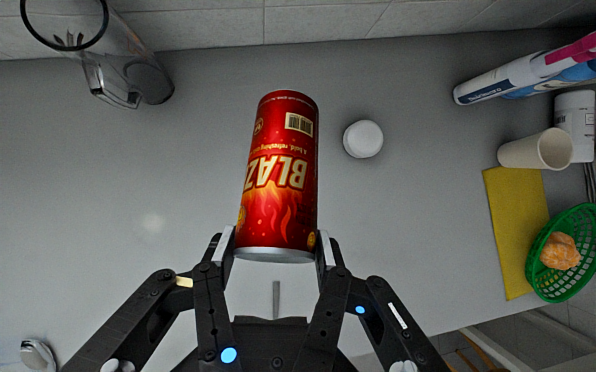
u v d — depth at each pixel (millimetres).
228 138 445
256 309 459
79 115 406
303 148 165
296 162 158
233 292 452
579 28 563
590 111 499
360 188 487
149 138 424
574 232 558
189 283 120
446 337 1548
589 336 1009
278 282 462
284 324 101
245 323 100
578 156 507
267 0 339
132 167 421
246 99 448
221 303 100
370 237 492
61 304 408
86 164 409
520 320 1293
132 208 422
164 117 427
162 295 108
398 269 503
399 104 496
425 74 504
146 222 426
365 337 495
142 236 425
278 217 140
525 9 460
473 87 461
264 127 172
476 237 531
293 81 461
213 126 440
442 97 511
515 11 462
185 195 435
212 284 115
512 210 542
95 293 416
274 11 365
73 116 405
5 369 397
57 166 403
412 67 499
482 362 1584
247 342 92
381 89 490
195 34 393
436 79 508
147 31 368
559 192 564
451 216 520
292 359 88
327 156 475
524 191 546
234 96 445
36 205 399
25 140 395
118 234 419
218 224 445
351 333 490
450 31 506
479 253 533
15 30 328
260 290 460
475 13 449
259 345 92
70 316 410
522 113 543
